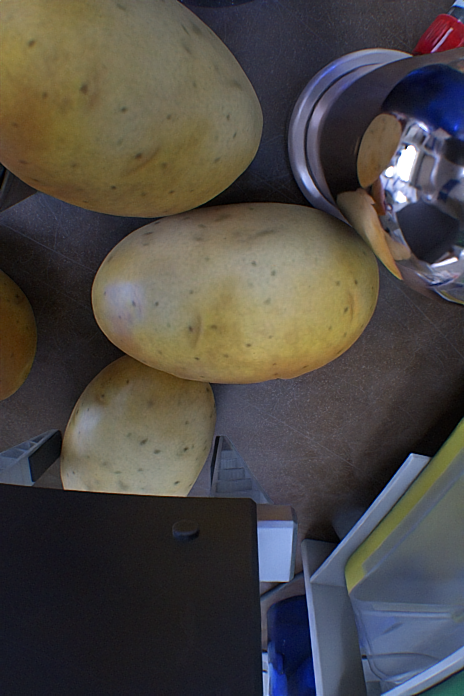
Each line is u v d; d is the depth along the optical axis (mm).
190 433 168
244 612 68
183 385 167
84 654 57
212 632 63
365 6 124
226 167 109
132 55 72
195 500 107
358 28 128
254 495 141
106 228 170
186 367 133
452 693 122
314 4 124
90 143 79
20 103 68
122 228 170
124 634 62
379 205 76
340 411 221
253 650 60
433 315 190
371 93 80
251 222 127
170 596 72
